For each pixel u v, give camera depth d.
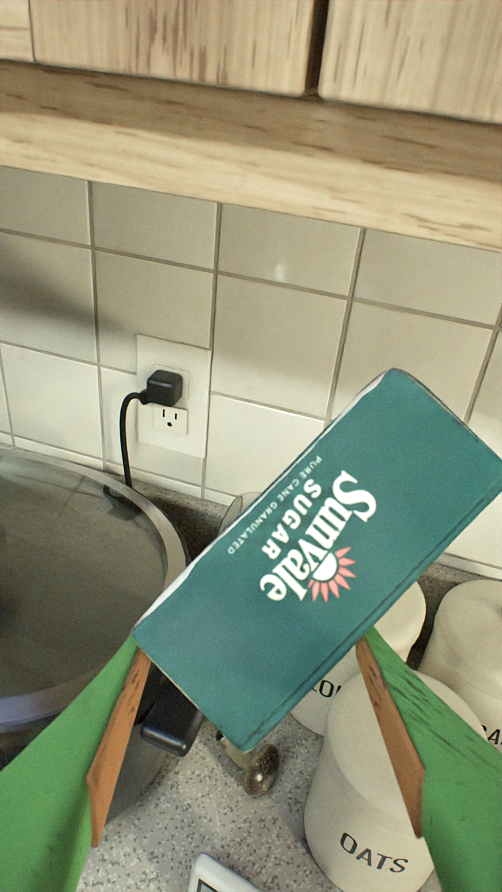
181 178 0.147
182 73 0.116
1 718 0.315
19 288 0.549
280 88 0.112
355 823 0.375
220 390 0.541
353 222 0.140
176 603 0.140
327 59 0.108
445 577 0.550
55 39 0.119
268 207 0.144
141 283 0.510
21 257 0.531
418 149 0.128
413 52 0.103
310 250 0.453
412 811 0.107
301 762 0.497
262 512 0.140
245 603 0.138
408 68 0.105
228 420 0.555
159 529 0.442
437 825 0.095
